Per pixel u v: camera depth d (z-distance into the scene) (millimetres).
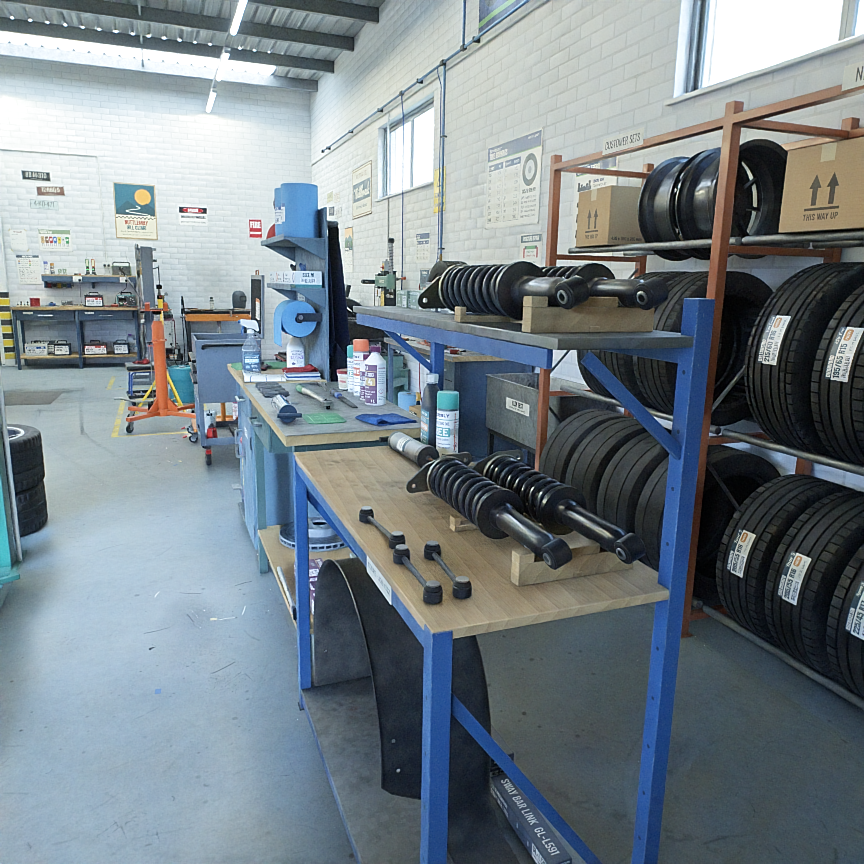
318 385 3183
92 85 10194
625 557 1209
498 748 1157
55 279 10337
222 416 6092
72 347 10802
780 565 2309
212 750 2072
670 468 1192
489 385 4691
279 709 2275
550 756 2074
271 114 11156
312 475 1876
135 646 2643
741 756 2090
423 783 1134
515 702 2337
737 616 2561
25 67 9860
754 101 3082
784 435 2343
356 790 1817
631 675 2511
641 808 1327
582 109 4297
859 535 2182
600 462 3271
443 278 1480
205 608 2956
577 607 1147
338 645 2275
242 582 3214
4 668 2480
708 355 1136
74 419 6725
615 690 2417
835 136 2569
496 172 5396
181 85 10612
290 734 2152
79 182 10386
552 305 1143
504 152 5255
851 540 2175
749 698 2385
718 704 2348
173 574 3285
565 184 4522
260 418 2867
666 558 1216
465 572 1271
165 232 10946
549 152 4681
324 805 1865
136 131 10519
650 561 2967
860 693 2152
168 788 1916
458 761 1642
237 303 11289
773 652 2494
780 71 2947
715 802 1902
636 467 3053
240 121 11012
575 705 2327
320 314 3356
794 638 2294
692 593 2888
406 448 2023
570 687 2430
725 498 3232
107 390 8434
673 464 1184
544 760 2056
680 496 1176
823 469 2871
